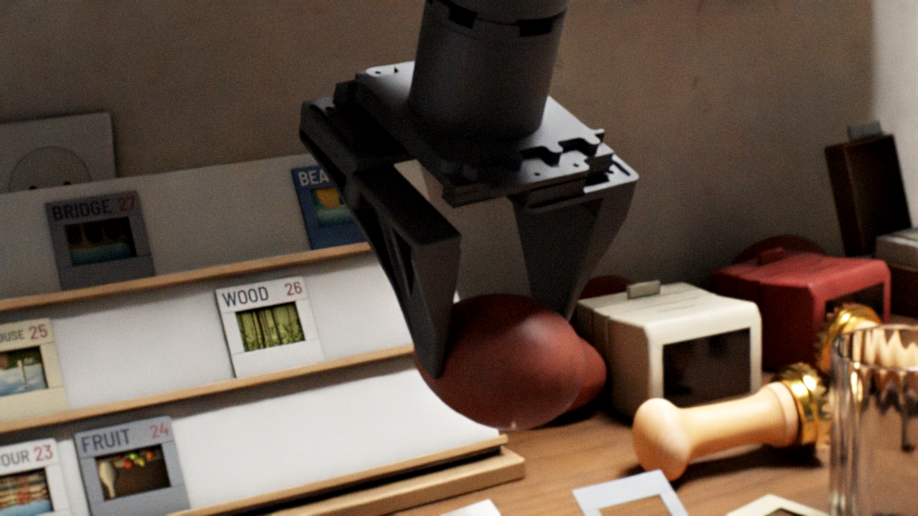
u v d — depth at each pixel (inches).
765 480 28.13
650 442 28.01
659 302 33.65
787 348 34.35
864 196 41.19
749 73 41.72
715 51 41.05
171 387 27.54
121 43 32.97
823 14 42.92
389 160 22.51
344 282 29.89
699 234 41.37
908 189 45.37
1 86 31.76
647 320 31.70
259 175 30.17
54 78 32.31
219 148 34.31
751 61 41.72
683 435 27.87
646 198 40.34
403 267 22.28
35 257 27.57
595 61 39.11
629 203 23.08
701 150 41.12
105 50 32.80
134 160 33.35
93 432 26.50
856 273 34.50
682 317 31.65
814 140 43.18
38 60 32.10
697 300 33.48
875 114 44.34
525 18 20.90
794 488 27.59
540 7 20.89
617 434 31.44
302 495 27.63
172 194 29.23
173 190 29.28
